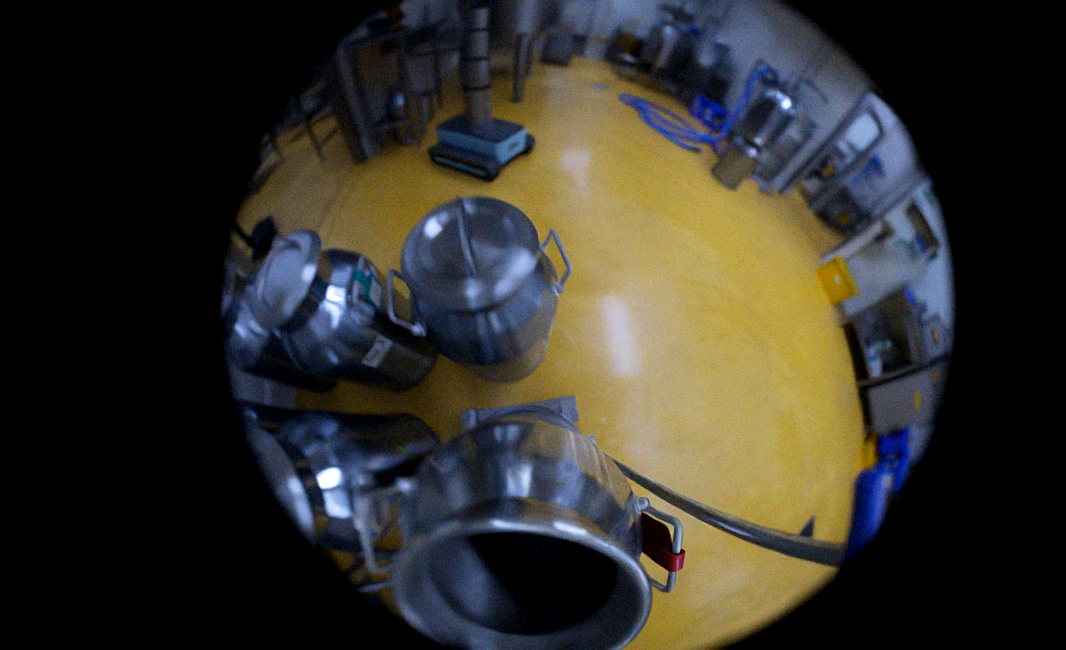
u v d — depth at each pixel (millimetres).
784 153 1978
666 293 1165
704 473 820
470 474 190
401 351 540
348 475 224
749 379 1076
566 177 1376
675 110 2884
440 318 366
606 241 1214
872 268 1451
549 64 2885
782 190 2479
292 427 192
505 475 194
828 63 901
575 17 2859
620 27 3308
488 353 413
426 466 212
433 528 101
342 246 826
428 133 1330
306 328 263
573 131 1691
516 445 236
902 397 817
